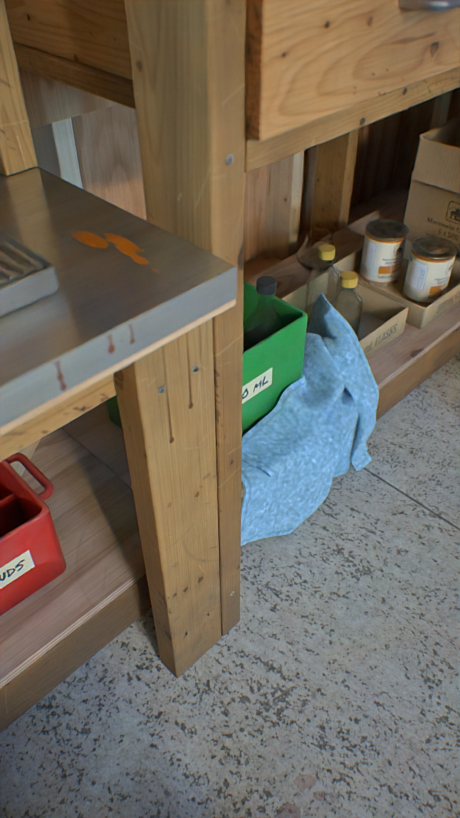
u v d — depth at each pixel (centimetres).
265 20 42.6
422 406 133.8
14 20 65.0
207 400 62.4
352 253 141.7
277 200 162.0
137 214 136.6
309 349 113.4
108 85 58.2
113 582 85.3
